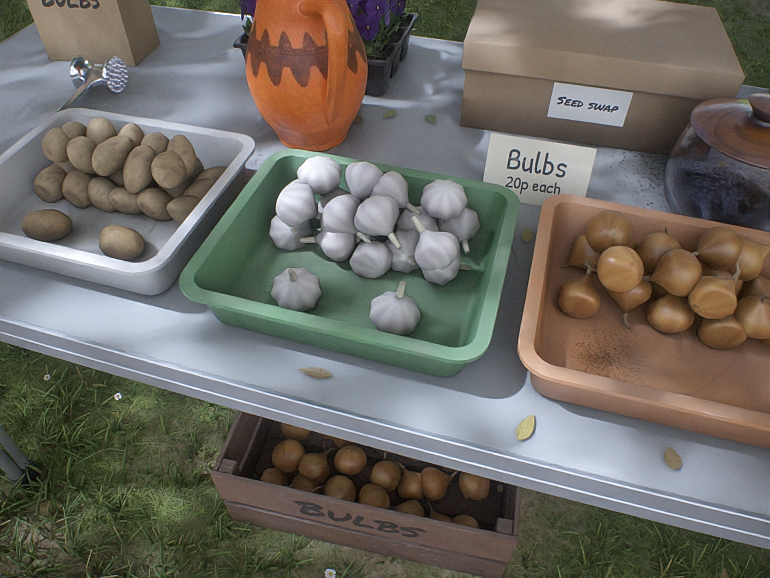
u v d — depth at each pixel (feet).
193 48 2.968
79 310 1.749
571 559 3.440
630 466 1.414
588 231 1.701
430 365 1.527
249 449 3.622
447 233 1.687
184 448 3.927
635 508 1.432
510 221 1.759
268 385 1.572
